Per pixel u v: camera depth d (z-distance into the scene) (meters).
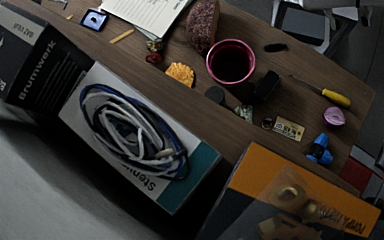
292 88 0.935
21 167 0.307
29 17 0.350
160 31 1.015
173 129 0.384
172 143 0.381
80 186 0.390
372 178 0.946
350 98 0.899
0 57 0.346
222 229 0.305
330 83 0.919
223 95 0.790
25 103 0.375
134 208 0.447
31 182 0.291
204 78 0.984
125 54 0.535
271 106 0.935
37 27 0.343
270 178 0.308
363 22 0.468
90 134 0.399
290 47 0.961
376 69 1.736
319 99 0.915
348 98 0.900
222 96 0.789
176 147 0.370
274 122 0.924
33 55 0.346
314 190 0.298
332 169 0.867
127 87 0.404
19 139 0.389
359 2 0.431
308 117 0.911
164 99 0.508
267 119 0.920
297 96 0.928
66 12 1.124
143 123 0.391
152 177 0.376
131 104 0.383
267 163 0.311
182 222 0.466
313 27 1.602
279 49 0.965
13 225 0.186
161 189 0.372
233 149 0.476
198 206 0.467
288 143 0.906
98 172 0.502
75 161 0.488
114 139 0.347
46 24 0.341
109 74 0.412
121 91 0.404
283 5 1.254
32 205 0.245
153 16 1.031
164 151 0.350
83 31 0.560
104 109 0.377
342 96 0.878
